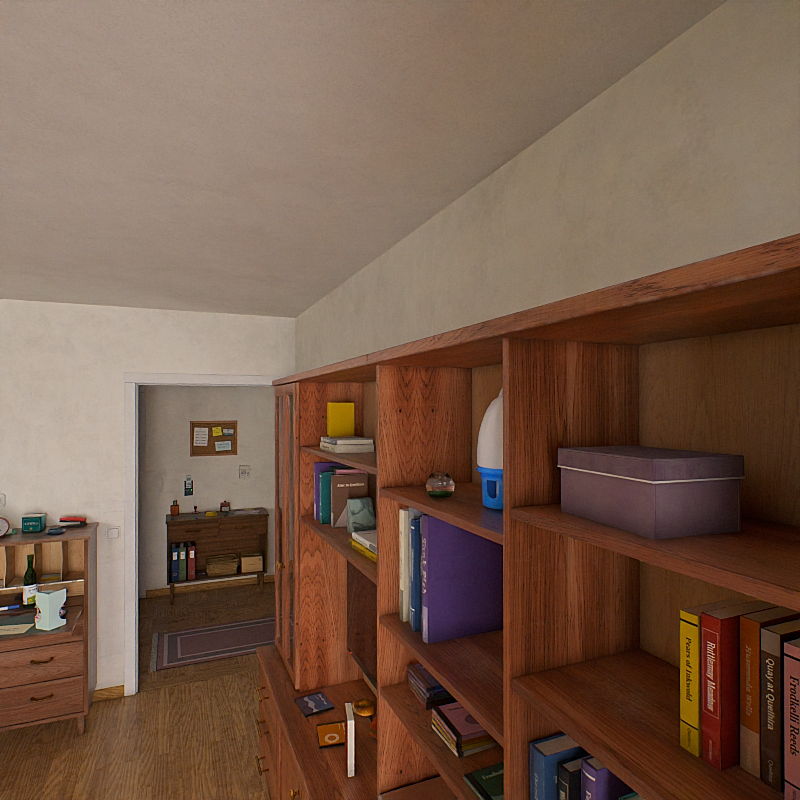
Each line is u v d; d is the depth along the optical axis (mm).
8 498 3199
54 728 3084
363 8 877
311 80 1070
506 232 1432
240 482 5576
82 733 3027
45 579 3141
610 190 1092
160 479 5277
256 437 5641
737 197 847
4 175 1502
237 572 5301
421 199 1681
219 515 5219
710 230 889
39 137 1292
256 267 2487
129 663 3436
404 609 1386
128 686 3433
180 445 5350
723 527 698
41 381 3267
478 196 1562
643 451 771
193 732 3043
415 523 1324
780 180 787
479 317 1558
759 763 639
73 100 1137
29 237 2045
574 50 981
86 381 3361
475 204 1578
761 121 812
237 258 2337
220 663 3866
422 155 1388
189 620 4652
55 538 2945
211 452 5454
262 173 1492
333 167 1456
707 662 668
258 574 5569
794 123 769
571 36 944
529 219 1340
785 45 781
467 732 1152
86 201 1691
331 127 1249
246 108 1169
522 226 1366
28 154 1378
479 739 1157
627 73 1049
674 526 673
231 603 5056
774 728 621
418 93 1115
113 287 2891
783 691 618
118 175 1503
